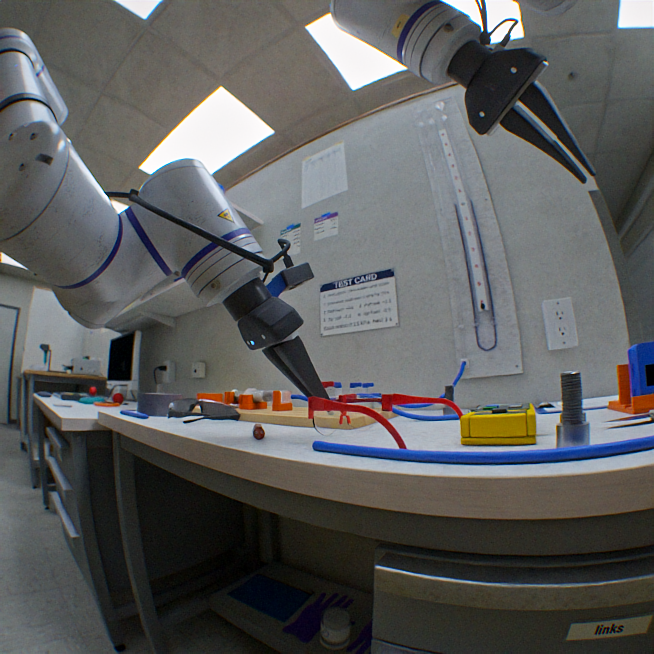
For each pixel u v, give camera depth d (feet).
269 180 4.171
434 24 0.587
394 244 2.875
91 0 1.815
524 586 0.430
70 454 1.751
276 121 5.732
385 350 2.774
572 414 0.612
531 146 2.160
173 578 2.873
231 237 0.977
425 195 2.751
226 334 4.103
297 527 2.995
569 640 0.354
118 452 1.778
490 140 2.404
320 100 5.187
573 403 0.612
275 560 2.926
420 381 2.546
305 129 6.037
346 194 3.306
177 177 0.887
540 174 2.110
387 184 3.016
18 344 11.454
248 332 1.159
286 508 0.924
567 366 1.879
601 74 2.990
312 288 3.362
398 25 0.645
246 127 5.854
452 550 0.623
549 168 2.060
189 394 4.451
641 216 6.145
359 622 1.817
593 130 4.573
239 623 1.840
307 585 2.410
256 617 1.853
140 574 1.631
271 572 2.630
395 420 1.788
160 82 4.122
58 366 8.670
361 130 3.342
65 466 1.932
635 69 2.408
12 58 0.456
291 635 1.652
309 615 1.917
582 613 0.369
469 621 0.526
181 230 0.921
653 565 0.285
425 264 2.669
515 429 0.765
